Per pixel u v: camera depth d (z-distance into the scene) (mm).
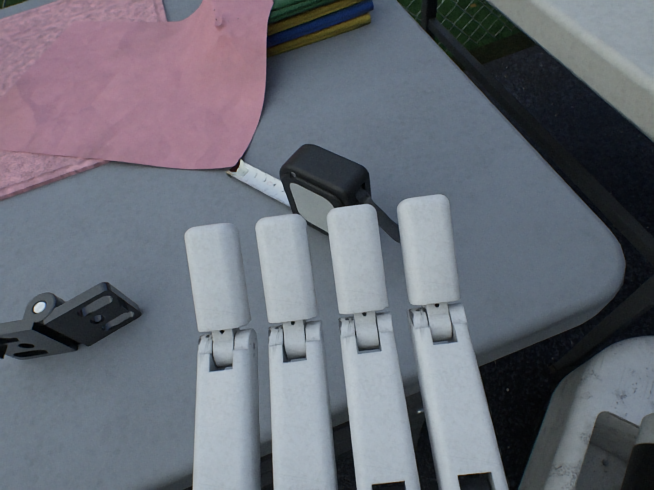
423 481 840
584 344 755
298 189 258
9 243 331
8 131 403
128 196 340
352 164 241
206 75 392
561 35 392
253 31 374
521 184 292
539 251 263
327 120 355
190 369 254
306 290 112
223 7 391
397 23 416
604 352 575
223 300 112
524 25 434
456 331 109
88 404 251
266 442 231
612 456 637
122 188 346
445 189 299
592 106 1310
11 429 250
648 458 425
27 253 322
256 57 374
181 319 273
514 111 707
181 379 251
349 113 356
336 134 344
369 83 373
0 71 466
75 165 363
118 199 340
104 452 235
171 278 291
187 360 257
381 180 312
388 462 98
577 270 253
